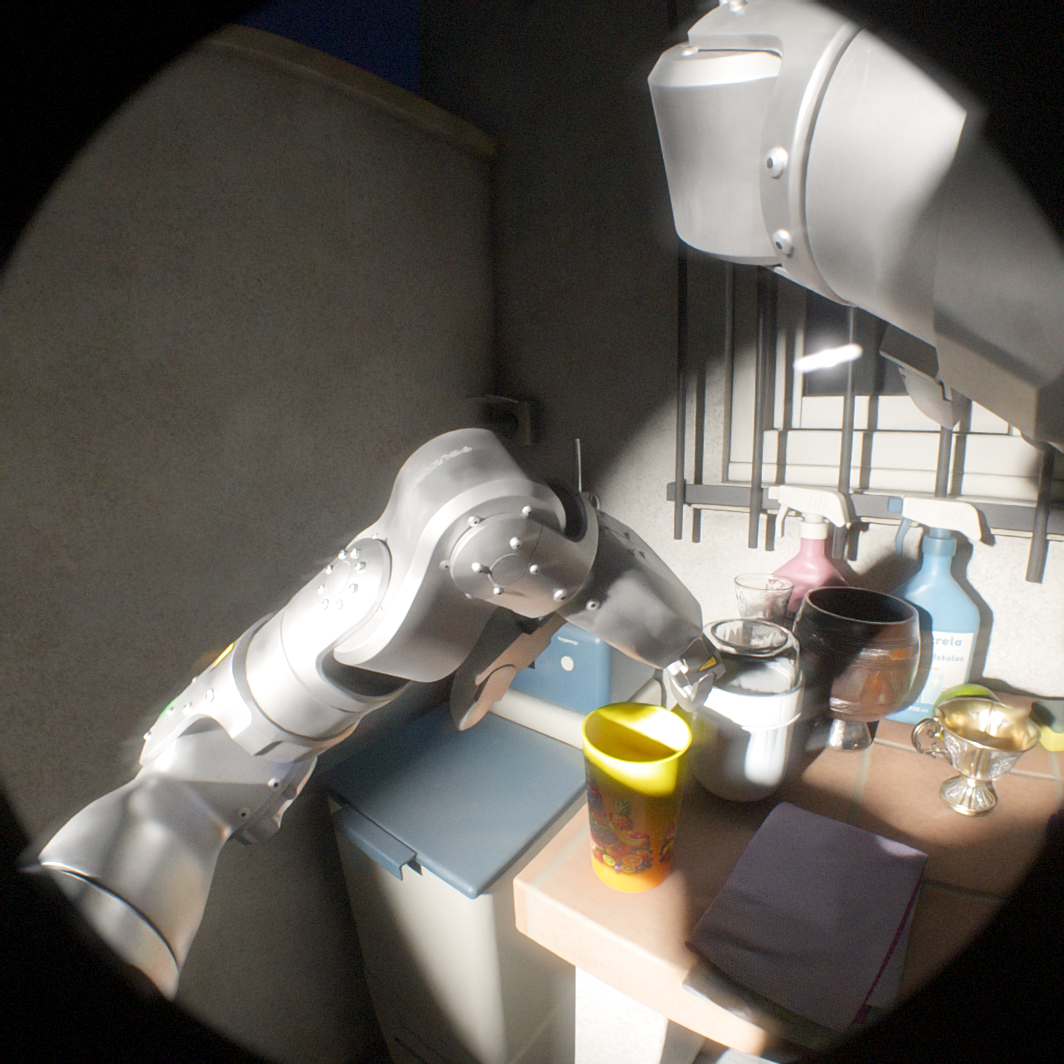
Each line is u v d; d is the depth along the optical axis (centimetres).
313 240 68.8
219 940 65.5
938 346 6.4
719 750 44.8
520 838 60.5
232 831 21.6
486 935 57.0
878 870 35.8
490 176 94.3
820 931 31.6
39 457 46.9
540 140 86.5
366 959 78.0
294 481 71.1
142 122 48.4
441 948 61.2
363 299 76.5
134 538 55.6
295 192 65.5
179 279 55.9
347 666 21.0
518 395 100.0
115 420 52.7
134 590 56.0
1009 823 38.7
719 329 75.4
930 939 29.7
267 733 20.0
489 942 57.4
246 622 67.5
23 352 44.2
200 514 61.4
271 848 72.3
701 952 30.8
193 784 20.8
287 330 67.7
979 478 61.4
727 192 10.1
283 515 70.4
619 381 86.8
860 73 6.1
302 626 18.8
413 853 58.2
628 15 72.2
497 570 17.3
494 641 23.9
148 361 54.6
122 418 53.2
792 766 51.0
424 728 84.2
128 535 55.0
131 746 56.4
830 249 8.0
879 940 30.0
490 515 16.9
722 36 8.4
